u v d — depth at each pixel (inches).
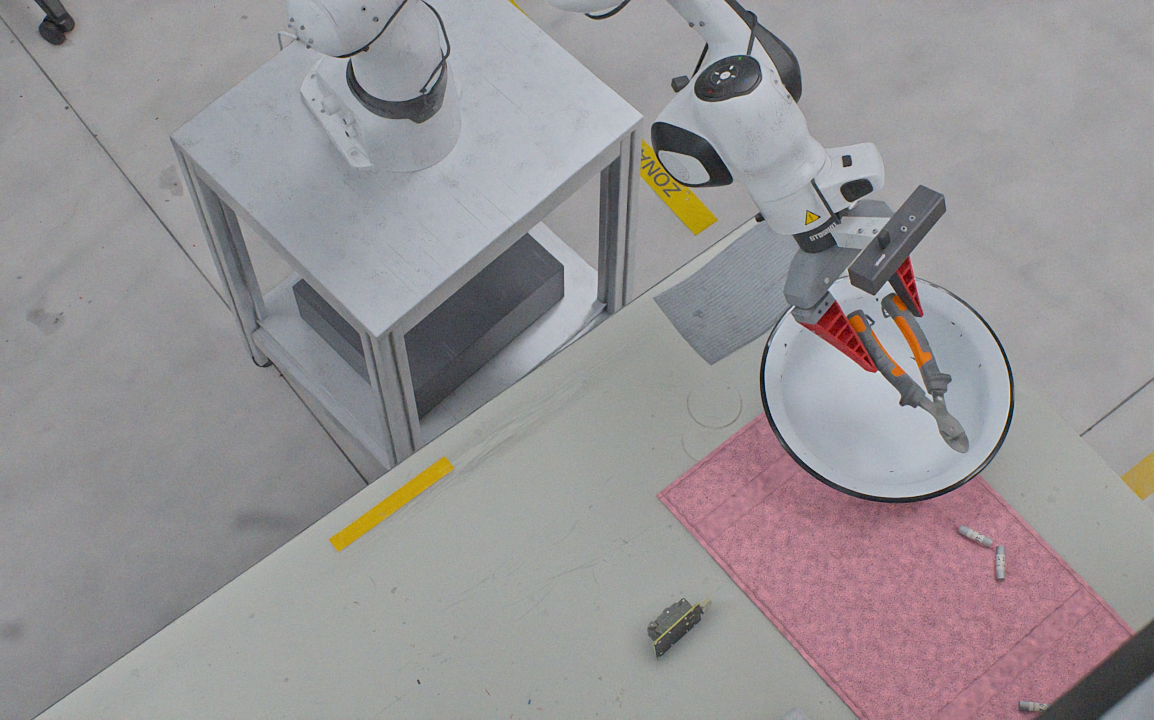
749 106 71.82
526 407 84.49
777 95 72.34
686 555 81.41
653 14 132.02
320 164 96.15
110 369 120.33
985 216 124.82
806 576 80.82
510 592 80.73
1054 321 121.42
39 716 78.51
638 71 129.95
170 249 124.09
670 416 84.26
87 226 124.89
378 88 90.46
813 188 73.87
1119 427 118.17
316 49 84.14
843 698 78.49
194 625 80.18
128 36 131.48
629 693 78.79
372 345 93.51
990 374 82.21
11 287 122.94
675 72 129.90
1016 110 128.41
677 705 78.55
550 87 98.10
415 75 89.73
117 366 120.41
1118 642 79.43
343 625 80.14
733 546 81.41
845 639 79.59
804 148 73.47
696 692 78.79
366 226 94.56
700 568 81.15
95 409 119.12
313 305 111.10
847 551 81.27
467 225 94.55
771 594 80.47
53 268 123.53
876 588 80.54
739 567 81.01
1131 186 125.76
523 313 112.58
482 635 79.91
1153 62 130.06
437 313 110.82
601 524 82.05
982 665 79.07
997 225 124.52
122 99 129.22
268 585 80.93
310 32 83.09
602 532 81.89
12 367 120.43
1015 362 120.17
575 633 79.93
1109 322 121.37
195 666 79.40
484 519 82.18
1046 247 123.78
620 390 84.83
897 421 83.83
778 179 73.57
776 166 73.17
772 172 73.38
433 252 93.89
